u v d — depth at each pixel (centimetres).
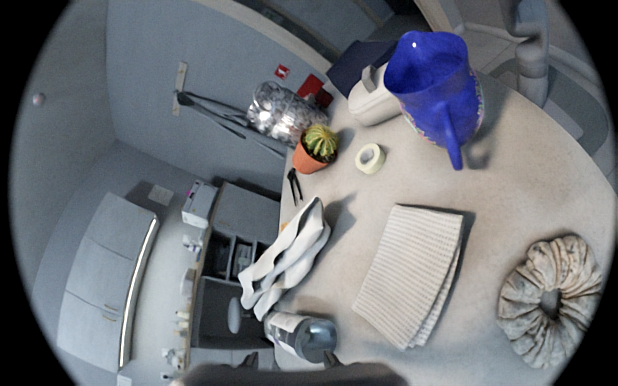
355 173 30.9
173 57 74.0
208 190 155.9
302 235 26.2
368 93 24.7
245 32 74.8
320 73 104.8
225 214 147.0
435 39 9.6
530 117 7.2
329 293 24.4
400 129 24.7
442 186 16.1
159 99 97.5
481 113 9.7
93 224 56.5
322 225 24.1
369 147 27.3
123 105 86.4
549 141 5.3
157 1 34.4
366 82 23.1
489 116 12.0
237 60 90.2
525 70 11.3
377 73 24.1
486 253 9.5
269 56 91.6
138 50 56.1
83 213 60.0
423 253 13.9
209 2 50.6
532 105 6.9
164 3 38.4
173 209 144.8
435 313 10.4
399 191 21.4
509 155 9.5
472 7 34.8
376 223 22.8
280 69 100.3
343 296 22.0
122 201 85.7
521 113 8.3
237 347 89.6
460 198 13.8
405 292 13.6
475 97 8.5
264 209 182.1
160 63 73.4
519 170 8.3
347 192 30.8
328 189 36.5
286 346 17.4
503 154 10.2
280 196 231.4
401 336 11.2
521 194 7.8
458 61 9.8
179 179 165.4
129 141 121.9
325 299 24.5
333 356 12.7
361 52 46.0
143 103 94.3
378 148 25.3
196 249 134.0
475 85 8.1
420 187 18.7
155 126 118.0
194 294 90.4
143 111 100.6
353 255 24.0
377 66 35.3
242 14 63.4
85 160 65.6
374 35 187.2
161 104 101.9
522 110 8.1
